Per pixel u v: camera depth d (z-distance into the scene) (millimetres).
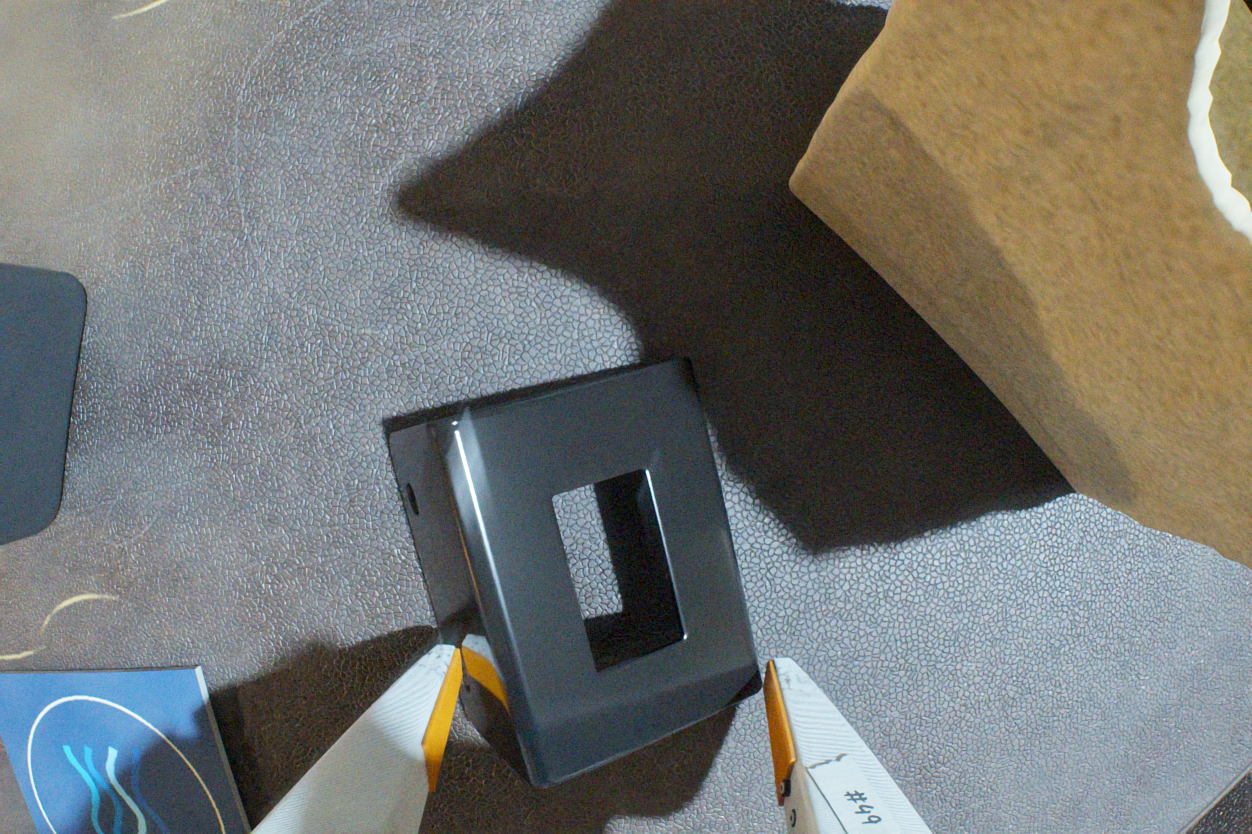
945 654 183
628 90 176
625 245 180
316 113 184
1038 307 112
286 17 181
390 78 181
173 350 194
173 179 189
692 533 164
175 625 203
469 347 186
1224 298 62
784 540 184
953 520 180
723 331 180
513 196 182
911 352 177
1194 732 178
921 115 95
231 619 200
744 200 177
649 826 196
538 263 183
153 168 189
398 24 179
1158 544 174
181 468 197
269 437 194
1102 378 104
